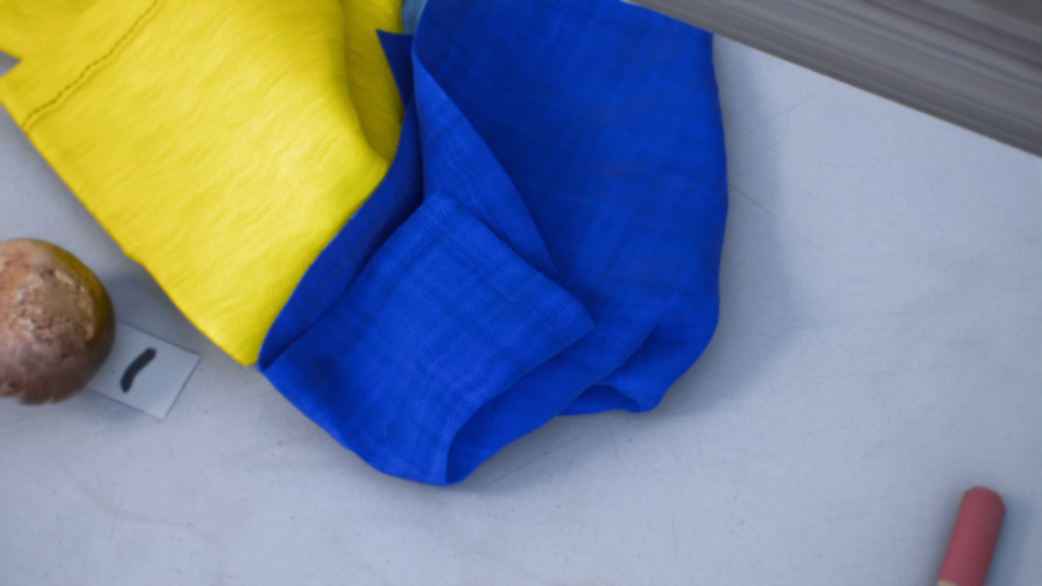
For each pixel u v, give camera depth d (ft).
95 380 2.284
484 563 2.207
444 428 2.184
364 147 2.260
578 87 2.444
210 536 2.212
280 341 2.239
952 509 2.248
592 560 2.212
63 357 2.200
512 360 2.191
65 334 2.202
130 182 2.341
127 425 2.264
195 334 2.313
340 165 2.253
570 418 2.281
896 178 2.421
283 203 2.266
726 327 2.333
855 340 2.331
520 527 2.226
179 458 2.249
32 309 2.195
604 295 2.264
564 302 2.210
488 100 2.407
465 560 2.208
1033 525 2.242
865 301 2.352
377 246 2.316
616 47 2.475
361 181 2.264
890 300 2.353
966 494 2.229
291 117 2.268
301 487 2.239
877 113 2.458
